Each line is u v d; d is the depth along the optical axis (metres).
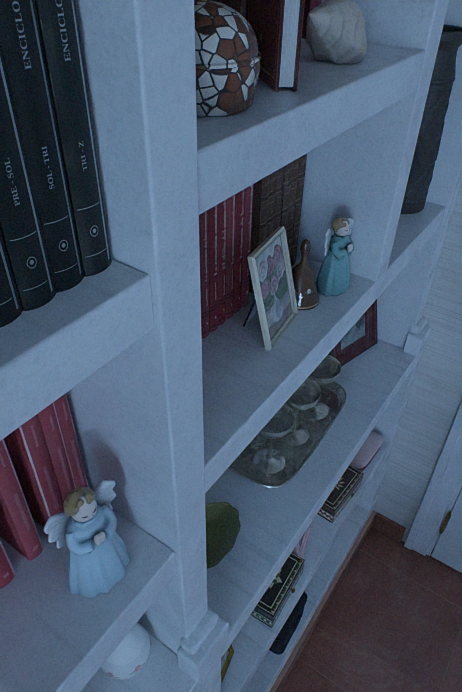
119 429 0.509
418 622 1.569
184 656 0.715
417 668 1.473
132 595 0.543
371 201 0.788
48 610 0.529
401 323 1.286
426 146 0.967
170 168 0.330
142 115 0.297
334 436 1.094
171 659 0.761
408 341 1.285
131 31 0.273
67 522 0.500
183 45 0.300
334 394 1.185
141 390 0.449
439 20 0.646
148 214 0.335
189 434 0.489
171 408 0.443
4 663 0.491
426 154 0.978
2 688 0.476
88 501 0.482
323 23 0.532
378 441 1.464
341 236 0.775
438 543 1.674
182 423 0.469
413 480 1.603
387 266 0.875
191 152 0.341
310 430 1.101
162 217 0.341
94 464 0.587
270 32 0.471
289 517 0.944
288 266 0.735
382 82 0.572
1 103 0.261
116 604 0.535
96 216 0.341
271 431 0.973
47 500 0.553
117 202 0.346
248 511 0.952
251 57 0.403
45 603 0.535
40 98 0.279
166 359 0.409
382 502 1.733
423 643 1.524
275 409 0.679
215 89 0.398
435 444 1.483
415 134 0.736
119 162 0.326
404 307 1.259
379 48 0.649
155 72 0.290
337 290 0.812
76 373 0.338
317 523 1.301
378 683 1.442
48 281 0.329
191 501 0.550
